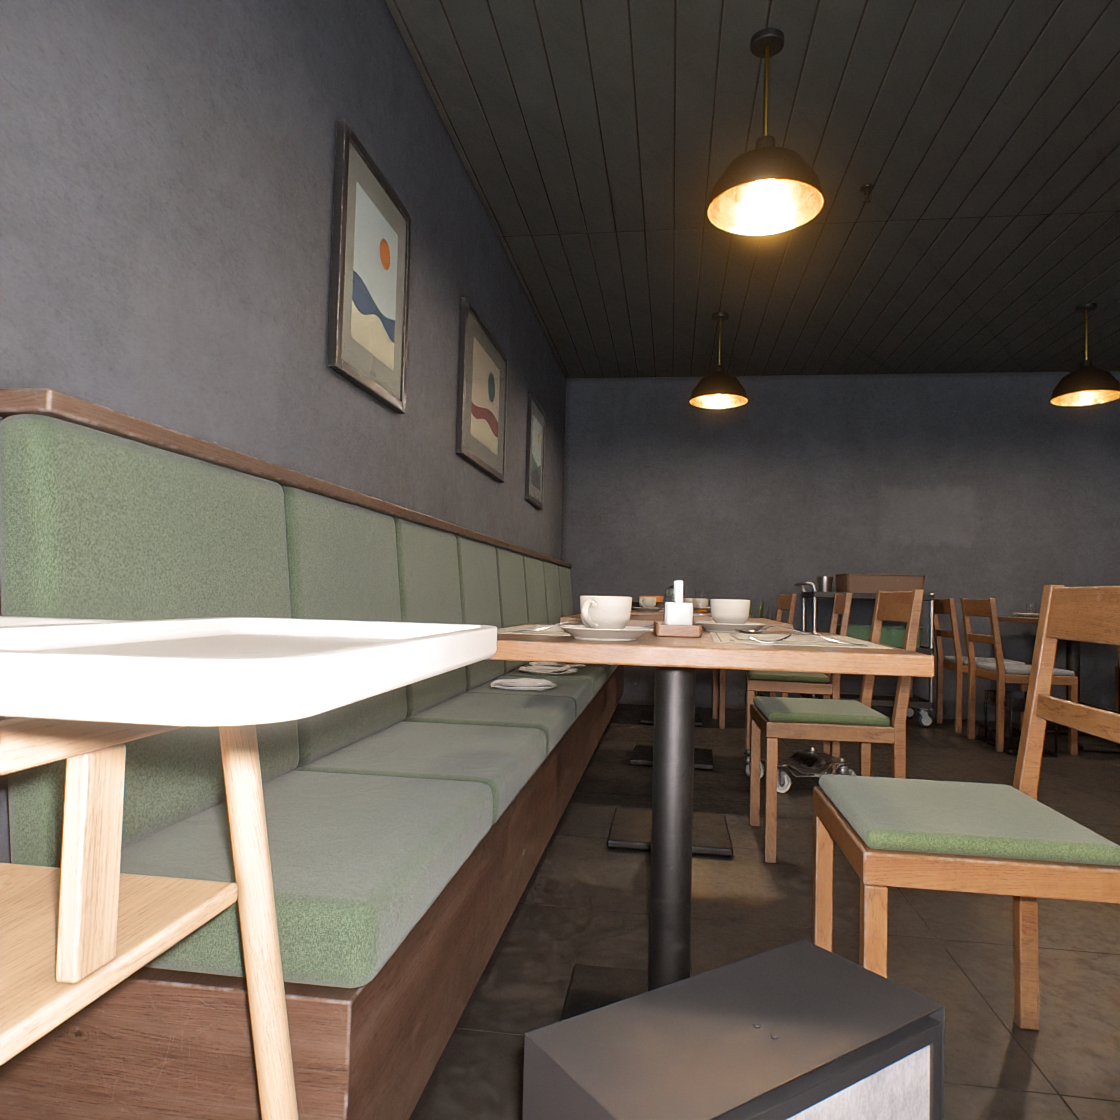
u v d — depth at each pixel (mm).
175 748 1142
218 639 644
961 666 4968
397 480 2412
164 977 898
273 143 1636
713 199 2268
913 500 5648
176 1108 878
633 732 4661
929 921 1998
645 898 2100
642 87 2572
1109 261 3765
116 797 548
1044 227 3447
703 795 3215
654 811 1436
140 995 890
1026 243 3603
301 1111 858
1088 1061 1399
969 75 2472
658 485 5917
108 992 896
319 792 1343
